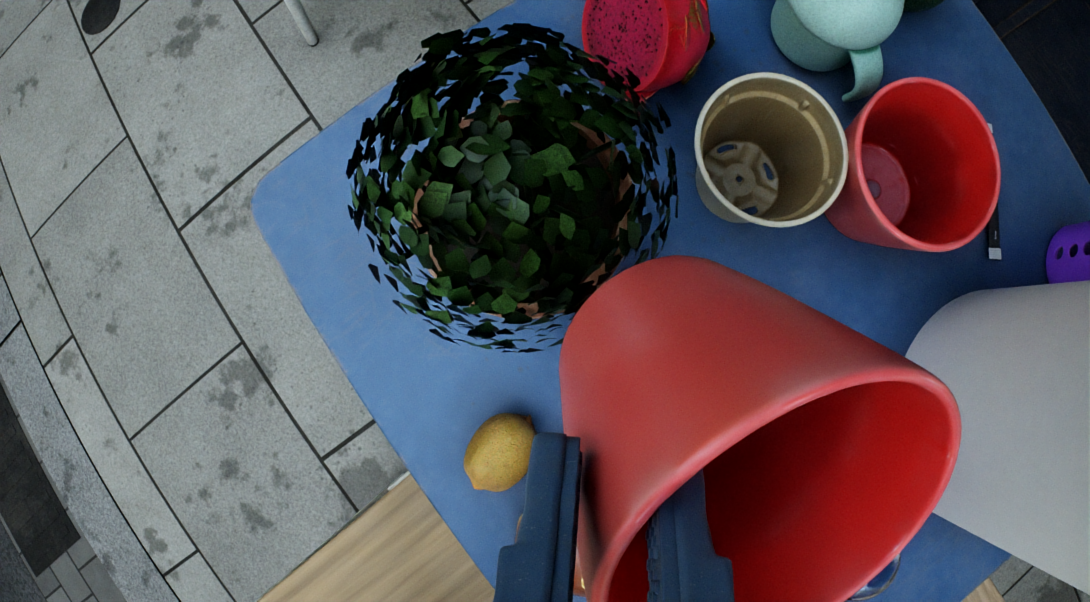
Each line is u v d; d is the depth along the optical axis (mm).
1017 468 256
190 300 1206
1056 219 398
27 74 1265
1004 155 403
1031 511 245
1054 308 273
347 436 1176
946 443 141
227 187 1210
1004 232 401
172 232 1215
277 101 1211
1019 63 932
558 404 416
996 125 404
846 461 180
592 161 328
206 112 1221
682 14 340
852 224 361
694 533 114
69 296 1228
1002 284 399
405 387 422
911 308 404
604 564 123
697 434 117
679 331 150
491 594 485
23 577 1215
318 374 1183
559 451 135
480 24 429
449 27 1195
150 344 1209
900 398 150
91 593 1201
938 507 363
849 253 408
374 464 1170
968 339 335
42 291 1234
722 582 104
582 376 172
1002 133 403
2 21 1283
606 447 140
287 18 1218
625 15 365
